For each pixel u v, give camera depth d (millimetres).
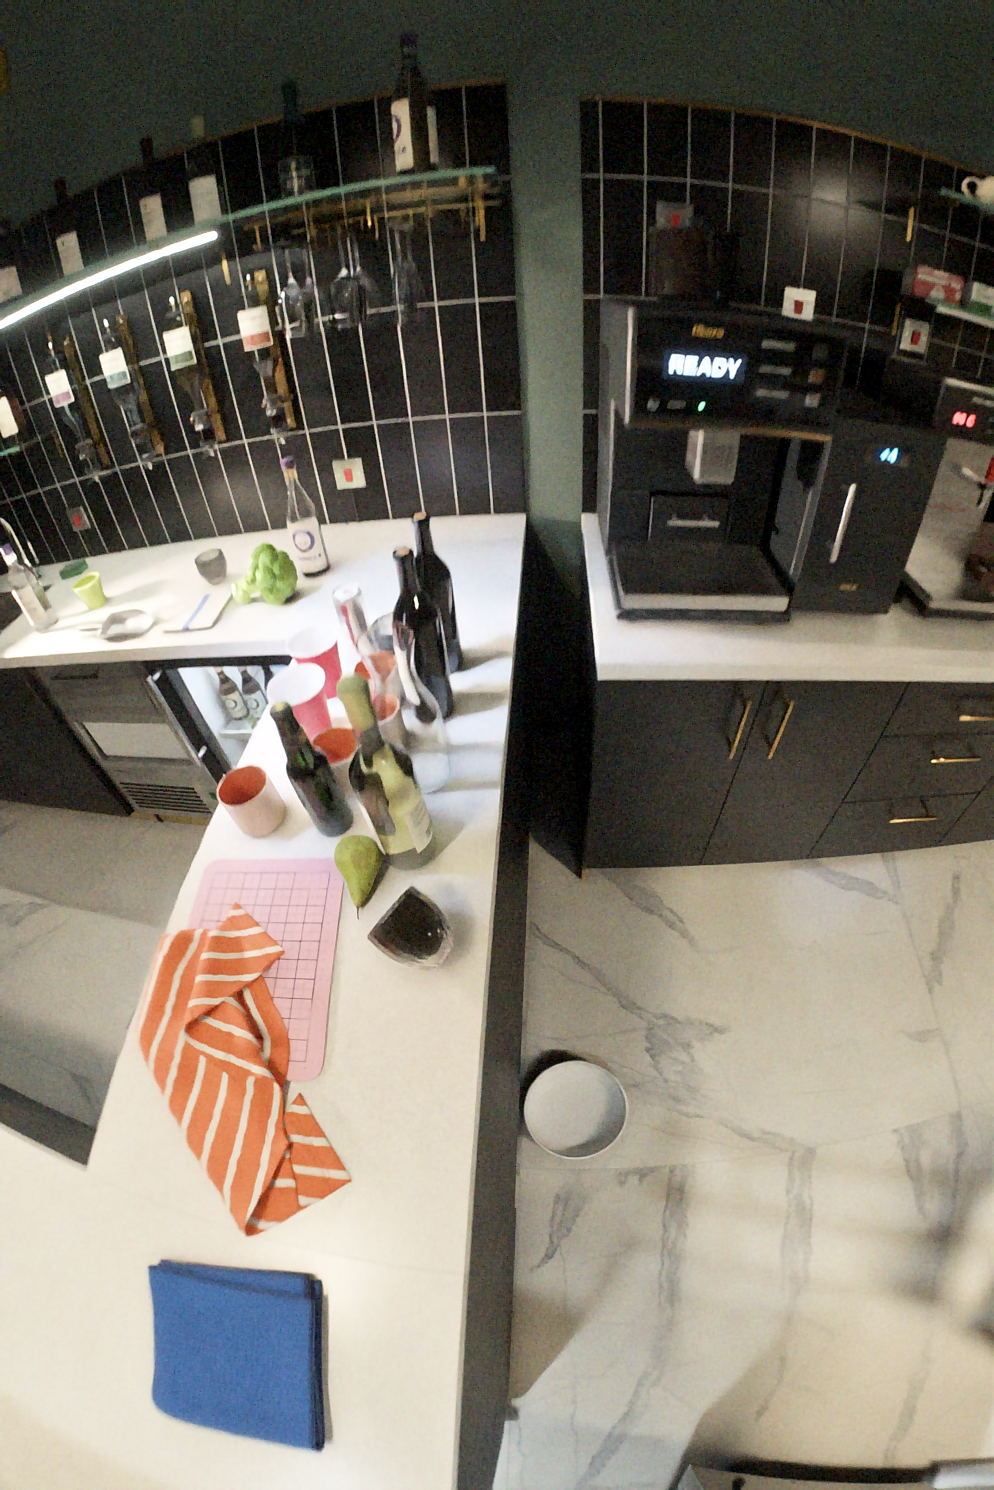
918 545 1127
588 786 1319
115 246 904
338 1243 357
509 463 1399
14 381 1109
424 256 1021
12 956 1341
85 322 1034
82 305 998
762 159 808
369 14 589
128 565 1479
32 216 785
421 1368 268
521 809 1264
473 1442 272
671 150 822
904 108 642
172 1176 384
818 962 1368
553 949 1471
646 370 725
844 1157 957
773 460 1011
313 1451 180
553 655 1864
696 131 783
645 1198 957
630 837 1430
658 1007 1324
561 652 1854
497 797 774
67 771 1540
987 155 662
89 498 1423
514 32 640
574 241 997
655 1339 695
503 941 800
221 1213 364
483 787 789
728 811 1342
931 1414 396
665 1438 503
